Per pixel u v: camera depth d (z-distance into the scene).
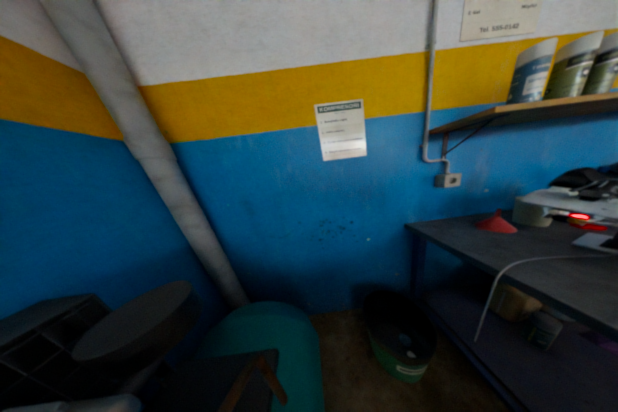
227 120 0.545
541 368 0.520
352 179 0.651
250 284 0.837
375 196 0.686
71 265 0.328
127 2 0.427
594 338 0.579
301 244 0.759
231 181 0.625
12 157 0.289
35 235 0.294
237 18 0.451
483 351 0.583
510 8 0.475
